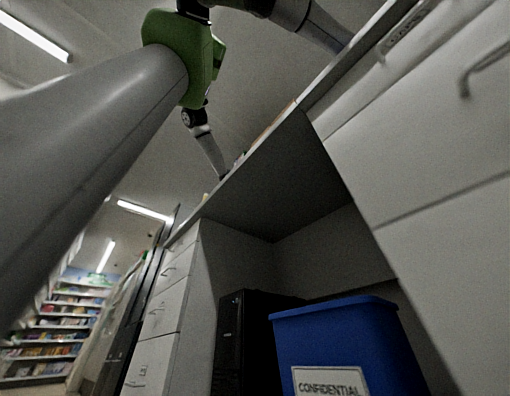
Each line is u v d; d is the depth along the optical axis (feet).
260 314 2.024
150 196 9.296
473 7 0.903
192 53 1.758
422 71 0.972
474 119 0.708
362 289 2.440
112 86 0.946
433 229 0.664
